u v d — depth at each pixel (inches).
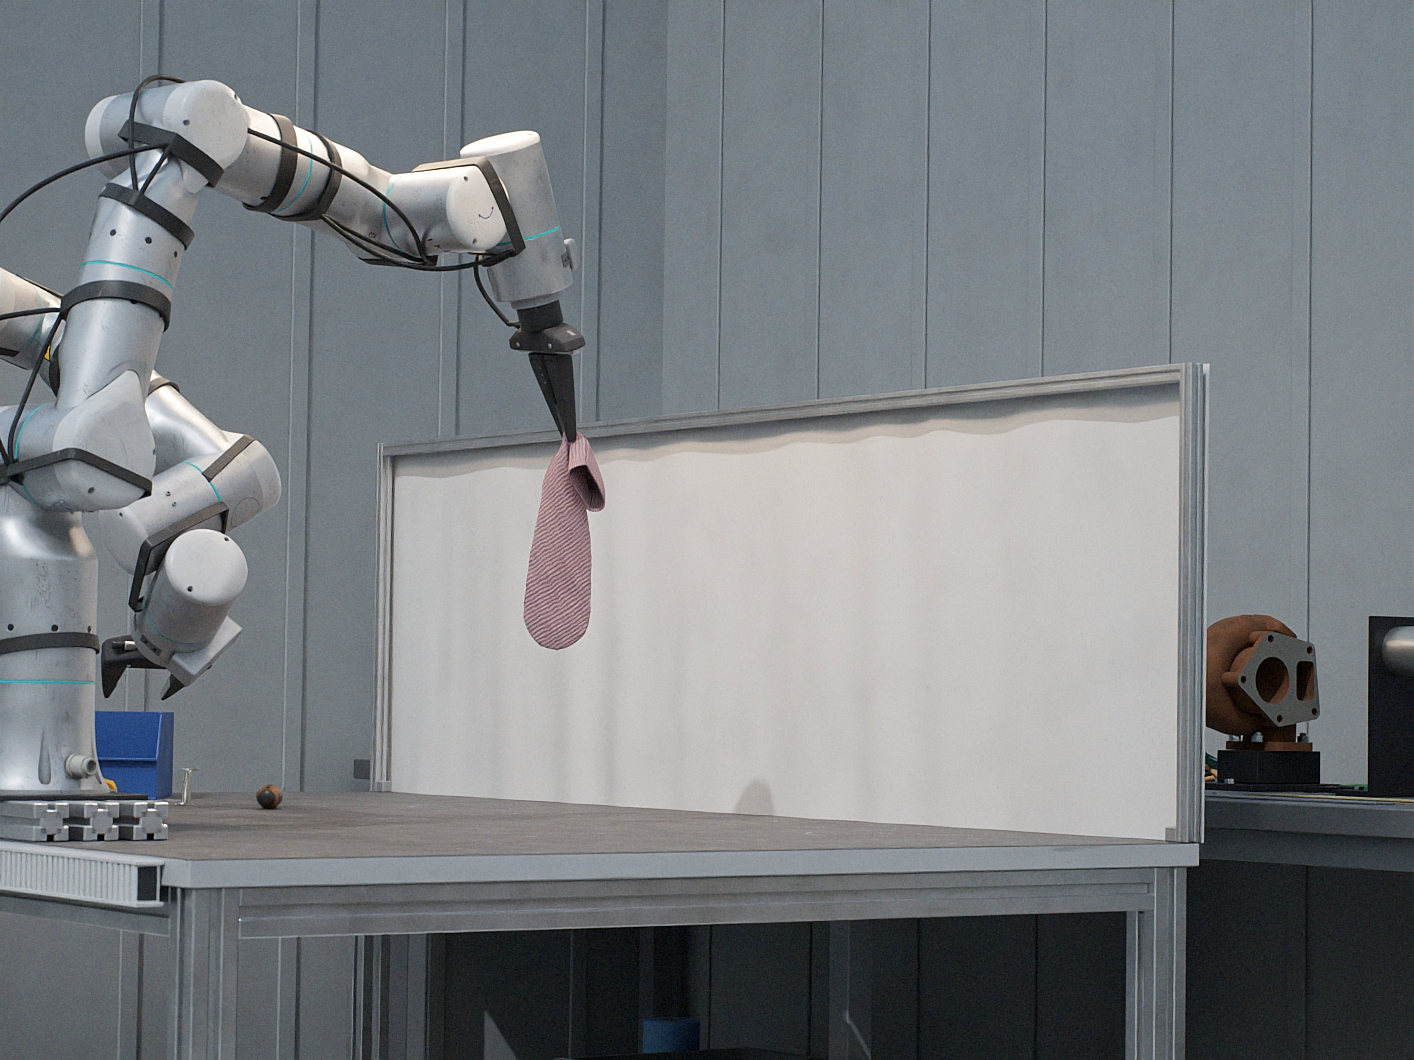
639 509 198.91
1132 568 164.89
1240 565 206.52
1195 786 159.66
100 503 146.91
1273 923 203.13
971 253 228.11
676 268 255.84
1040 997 219.66
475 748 212.45
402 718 219.64
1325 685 200.46
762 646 188.67
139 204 149.51
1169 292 212.19
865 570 181.21
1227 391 208.00
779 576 187.52
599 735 201.71
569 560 167.95
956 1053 226.19
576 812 187.71
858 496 182.11
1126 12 216.66
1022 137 224.35
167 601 161.73
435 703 216.28
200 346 235.11
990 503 173.56
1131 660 164.71
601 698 201.66
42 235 228.72
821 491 184.62
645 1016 249.31
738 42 250.54
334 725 240.15
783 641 186.90
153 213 149.77
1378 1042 196.02
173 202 150.52
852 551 182.42
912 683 177.98
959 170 229.46
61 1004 227.89
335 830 159.22
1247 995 204.65
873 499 180.78
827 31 241.88
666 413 256.17
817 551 184.61
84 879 135.03
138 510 161.92
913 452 178.56
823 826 172.90
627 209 255.44
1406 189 196.81
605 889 141.40
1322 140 202.36
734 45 250.93
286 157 158.06
